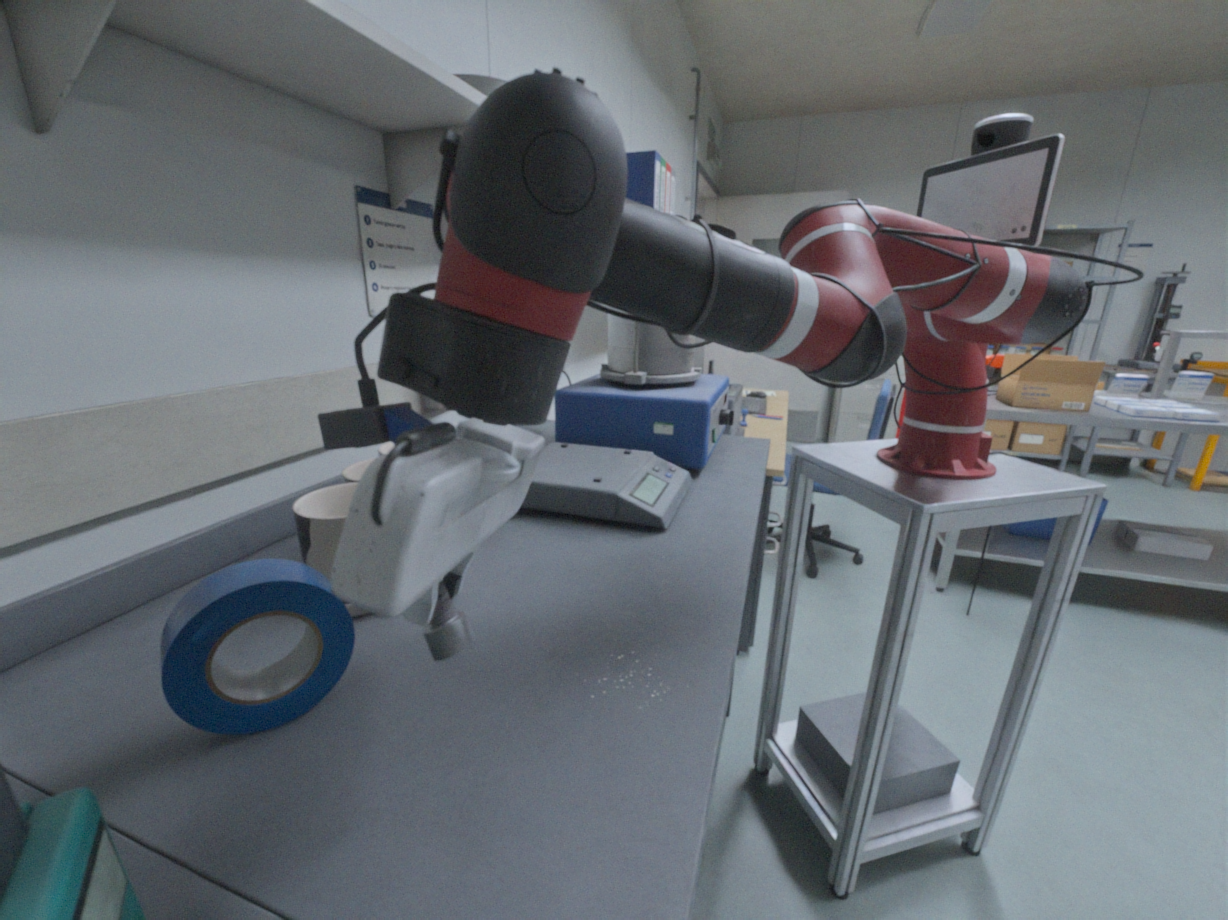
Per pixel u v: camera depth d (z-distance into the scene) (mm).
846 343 518
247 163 704
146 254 605
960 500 867
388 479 229
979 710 1677
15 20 471
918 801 1203
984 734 1583
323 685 469
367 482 243
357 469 762
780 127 4351
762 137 4414
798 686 1783
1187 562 2174
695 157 3224
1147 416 1930
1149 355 3809
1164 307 3754
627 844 356
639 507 832
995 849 1247
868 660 1912
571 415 1145
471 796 390
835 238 577
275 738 440
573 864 343
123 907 234
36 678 504
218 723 421
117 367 591
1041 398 2061
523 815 376
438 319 282
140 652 544
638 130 2279
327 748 431
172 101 612
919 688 1774
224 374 707
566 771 412
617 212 284
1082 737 1570
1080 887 1162
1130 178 3728
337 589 248
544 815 376
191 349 664
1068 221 3913
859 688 1774
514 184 251
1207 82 3455
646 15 2212
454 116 828
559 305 281
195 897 321
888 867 1208
